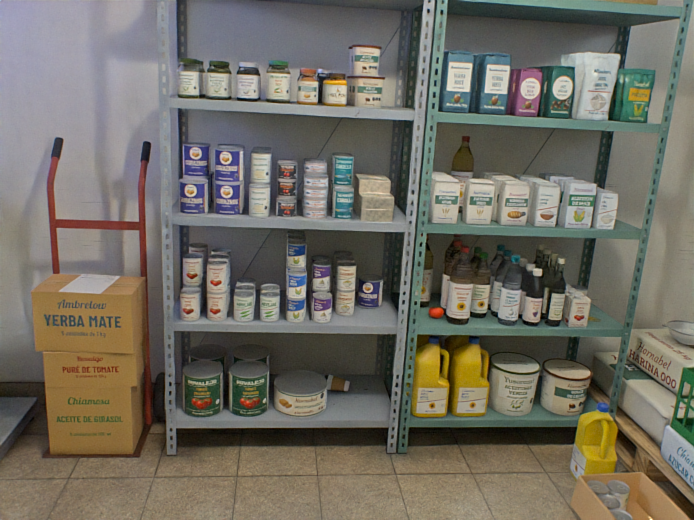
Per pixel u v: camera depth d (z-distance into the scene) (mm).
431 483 2363
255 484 2297
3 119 2447
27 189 2526
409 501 2252
